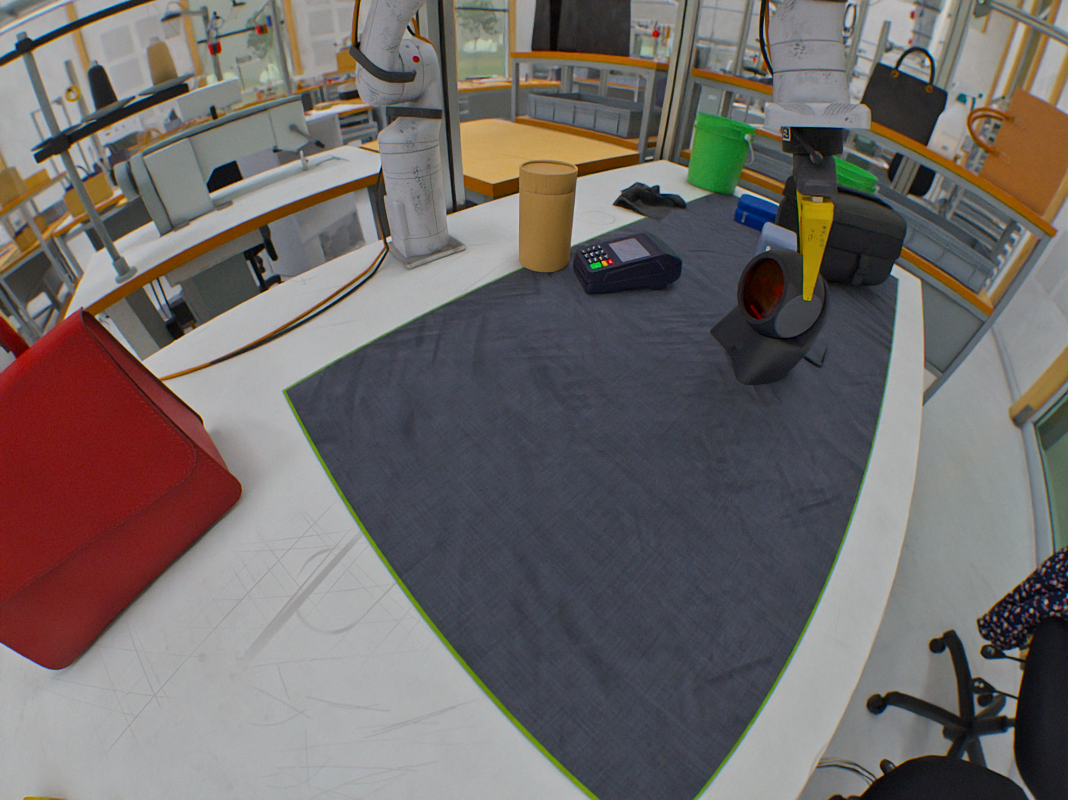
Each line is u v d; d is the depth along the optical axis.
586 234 0.676
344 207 1.965
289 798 0.156
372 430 0.372
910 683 0.656
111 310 0.692
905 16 3.712
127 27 2.523
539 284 0.551
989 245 1.657
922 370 0.460
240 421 0.375
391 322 0.491
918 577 0.876
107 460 0.194
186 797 0.134
